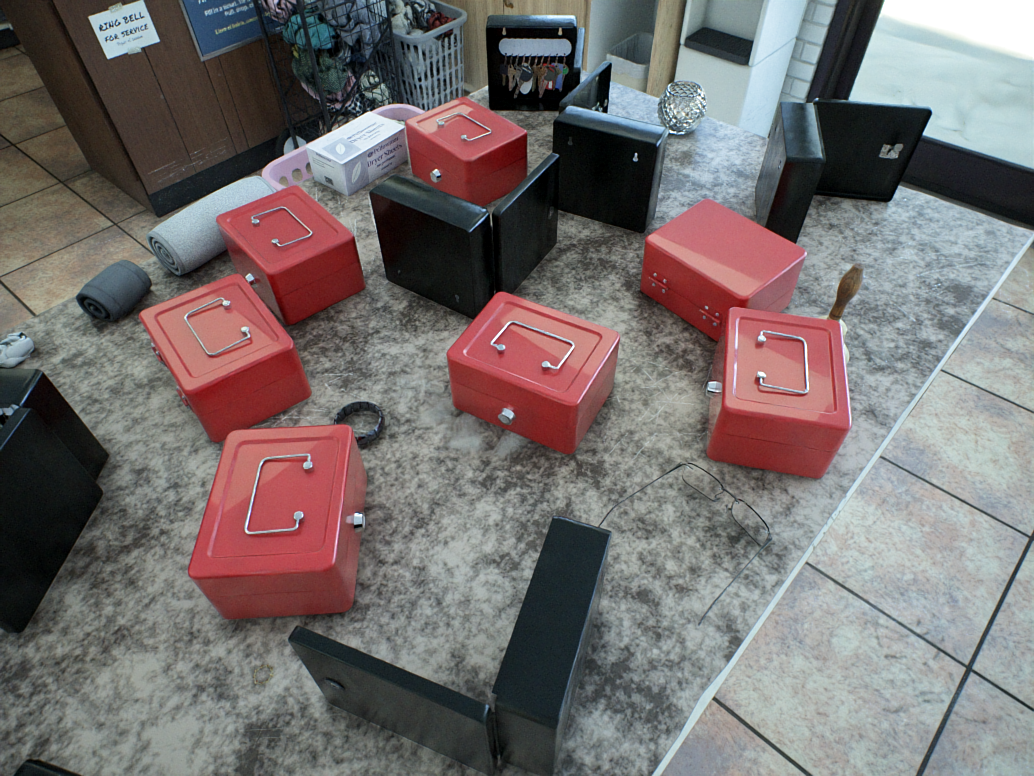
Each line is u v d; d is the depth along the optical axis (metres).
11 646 0.764
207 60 2.645
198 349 0.910
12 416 0.751
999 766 1.489
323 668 0.614
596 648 0.749
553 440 0.903
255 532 0.727
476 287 1.043
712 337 1.047
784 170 1.076
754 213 1.260
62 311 1.115
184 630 0.770
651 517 0.853
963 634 1.669
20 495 0.754
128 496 0.886
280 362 0.913
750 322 0.927
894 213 1.251
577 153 1.175
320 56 2.603
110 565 0.824
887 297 1.107
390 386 1.000
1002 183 2.663
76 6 2.268
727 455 0.888
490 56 1.492
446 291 1.079
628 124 1.136
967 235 1.205
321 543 0.722
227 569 0.702
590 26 2.736
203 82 2.673
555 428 0.882
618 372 1.011
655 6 2.990
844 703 1.569
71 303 1.127
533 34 1.454
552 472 0.898
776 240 1.025
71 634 0.771
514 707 0.549
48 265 2.629
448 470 0.903
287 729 0.702
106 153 2.786
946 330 1.056
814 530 0.838
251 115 2.881
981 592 1.736
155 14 2.442
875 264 1.160
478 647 0.751
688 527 0.843
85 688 0.733
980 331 2.326
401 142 1.360
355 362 1.033
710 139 1.429
